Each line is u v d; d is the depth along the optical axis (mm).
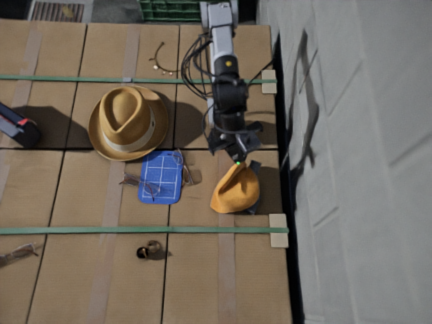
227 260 992
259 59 1277
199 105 1199
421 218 416
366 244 561
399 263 465
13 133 1025
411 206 436
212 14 830
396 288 475
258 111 1190
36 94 1212
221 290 961
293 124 1088
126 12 2222
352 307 622
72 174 1096
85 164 1109
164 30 1328
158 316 936
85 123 1168
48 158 1117
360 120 584
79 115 1180
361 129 580
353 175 611
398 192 465
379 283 521
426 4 415
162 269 983
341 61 676
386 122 495
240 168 952
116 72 1250
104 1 2254
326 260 760
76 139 1144
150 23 2190
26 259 995
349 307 636
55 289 964
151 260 992
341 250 669
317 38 854
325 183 759
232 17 858
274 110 1192
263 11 1848
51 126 1162
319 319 832
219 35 807
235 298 953
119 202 1059
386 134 494
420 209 418
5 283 971
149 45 1300
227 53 771
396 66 473
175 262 990
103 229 1015
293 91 1094
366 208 560
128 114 1069
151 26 1335
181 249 1005
